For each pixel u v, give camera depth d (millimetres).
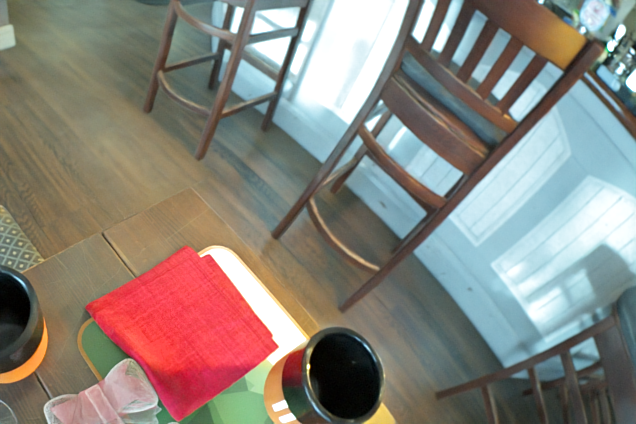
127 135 1634
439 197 763
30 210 1382
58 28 2228
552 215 739
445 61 570
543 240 802
